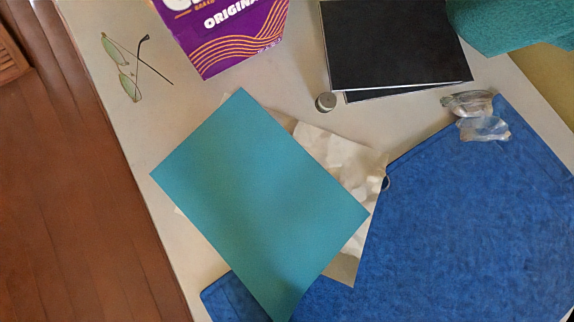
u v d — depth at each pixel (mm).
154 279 1007
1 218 1041
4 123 1116
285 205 328
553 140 357
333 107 339
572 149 356
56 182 1072
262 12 272
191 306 305
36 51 1185
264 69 367
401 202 331
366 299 307
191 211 325
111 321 977
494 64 378
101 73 360
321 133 350
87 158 1094
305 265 311
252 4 252
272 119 350
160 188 331
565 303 313
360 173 337
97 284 1000
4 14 1217
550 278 319
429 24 368
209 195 329
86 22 375
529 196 337
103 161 1093
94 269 1010
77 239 1030
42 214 1046
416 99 364
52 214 1047
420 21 369
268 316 301
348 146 348
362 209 327
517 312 310
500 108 361
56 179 1076
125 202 1062
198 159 338
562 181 343
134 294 996
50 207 1052
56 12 1227
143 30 375
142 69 363
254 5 255
